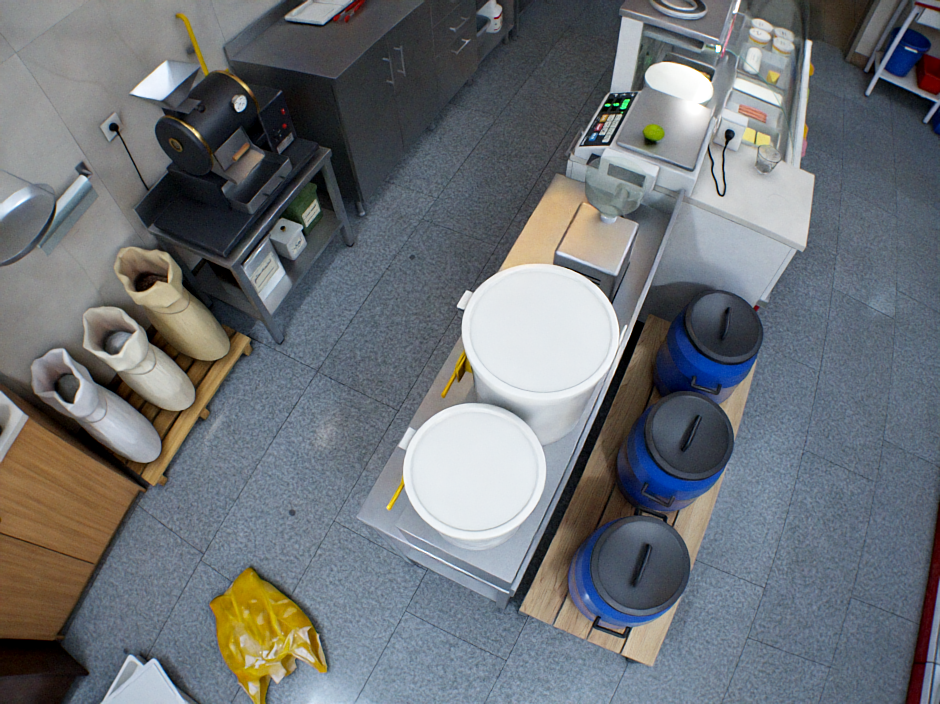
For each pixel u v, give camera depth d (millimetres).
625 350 2500
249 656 1868
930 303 2583
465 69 3117
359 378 2475
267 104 1994
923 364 2414
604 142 1758
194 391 2315
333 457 2313
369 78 2320
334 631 1992
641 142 1698
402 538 1377
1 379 1756
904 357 2436
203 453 2329
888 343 2476
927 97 3166
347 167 2569
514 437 1024
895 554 2002
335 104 2225
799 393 2374
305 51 2188
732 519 2136
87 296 2063
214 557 2121
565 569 1838
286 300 2674
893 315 2551
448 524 956
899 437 2246
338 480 2267
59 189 1725
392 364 2501
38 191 1372
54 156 1642
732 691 1822
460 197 2935
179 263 2346
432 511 967
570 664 1917
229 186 2130
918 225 2846
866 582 1962
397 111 2661
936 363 2413
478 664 1930
